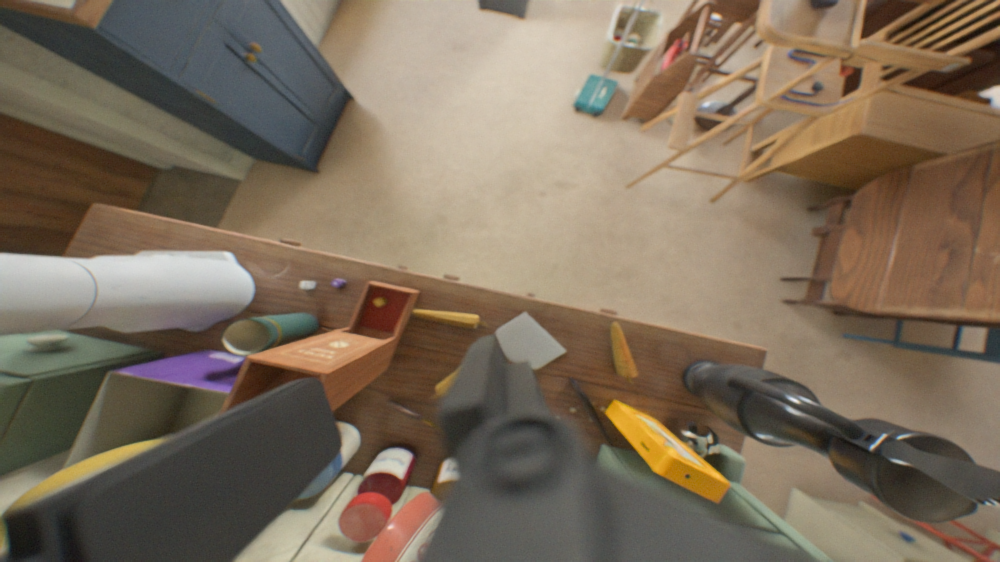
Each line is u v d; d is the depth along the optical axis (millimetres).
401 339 379
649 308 1284
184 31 692
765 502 1219
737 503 305
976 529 1240
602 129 1362
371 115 1326
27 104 803
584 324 389
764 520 285
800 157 1103
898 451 179
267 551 249
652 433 298
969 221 806
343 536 277
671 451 266
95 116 799
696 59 981
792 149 1151
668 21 1433
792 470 1236
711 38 1374
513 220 1301
